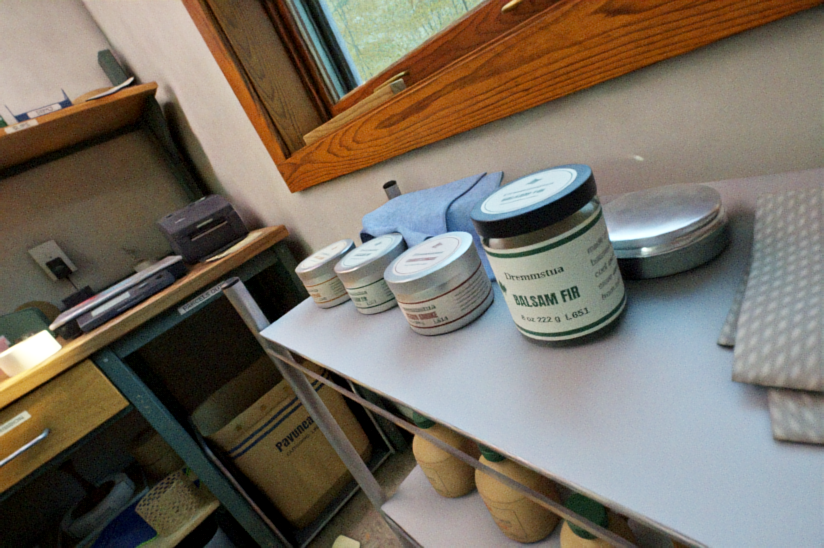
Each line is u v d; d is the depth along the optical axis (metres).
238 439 1.159
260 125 0.936
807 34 0.292
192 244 1.218
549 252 0.223
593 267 0.229
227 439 1.135
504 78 0.452
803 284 0.194
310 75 0.952
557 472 0.183
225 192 1.474
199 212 1.248
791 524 0.132
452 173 0.618
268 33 0.904
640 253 0.265
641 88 0.382
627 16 0.343
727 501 0.145
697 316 0.227
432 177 0.654
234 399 1.393
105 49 1.365
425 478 0.672
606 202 0.413
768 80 0.319
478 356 0.283
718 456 0.159
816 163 0.327
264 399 1.187
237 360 1.748
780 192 0.247
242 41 0.871
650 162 0.413
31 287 1.347
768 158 0.346
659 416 0.185
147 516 1.048
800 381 0.162
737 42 0.319
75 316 0.968
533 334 0.259
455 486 0.601
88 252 1.434
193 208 1.261
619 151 0.428
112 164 1.468
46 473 1.383
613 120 0.415
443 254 0.325
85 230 1.428
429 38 0.683
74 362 0.880
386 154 0.673
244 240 1.187
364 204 0.847
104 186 1.456
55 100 1.370
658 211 0.280
